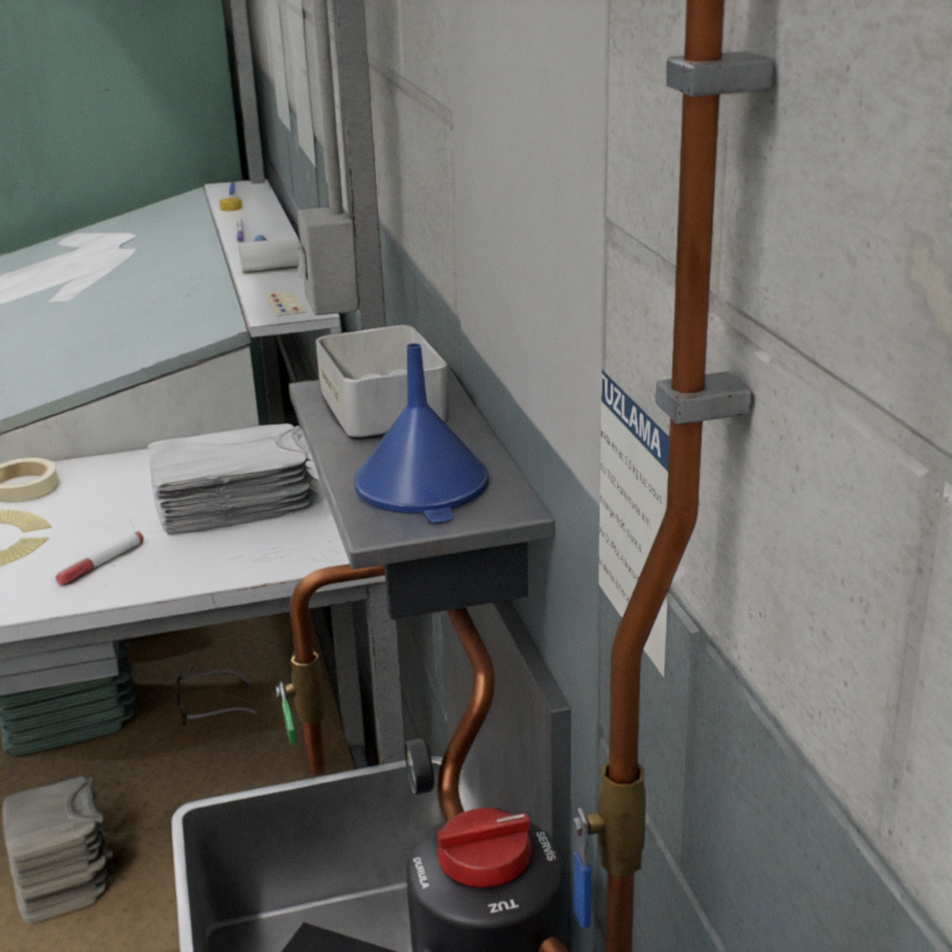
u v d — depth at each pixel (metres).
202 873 1.536
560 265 0.909
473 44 1.054
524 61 0.924
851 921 0.616
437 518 1.019
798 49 0.549
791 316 0.589
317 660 1.210
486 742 1.328
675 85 0.575
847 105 0.517
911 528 0.516
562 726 1.058
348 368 1.270
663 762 0.852
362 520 1.025
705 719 0.768
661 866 0.888
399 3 1.333
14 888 1.994
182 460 1.753
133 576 1.627
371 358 1.274
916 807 0.542
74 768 2.256
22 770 2.256
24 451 1.941
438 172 1.263
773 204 0.590
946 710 0.509
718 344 0.673
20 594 1.595
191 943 1.304
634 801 0.735
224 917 1.575
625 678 0.701
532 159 0.939
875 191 0.505
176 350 1.960
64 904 1.940
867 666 0.567
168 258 2.414
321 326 1.981
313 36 1.973
